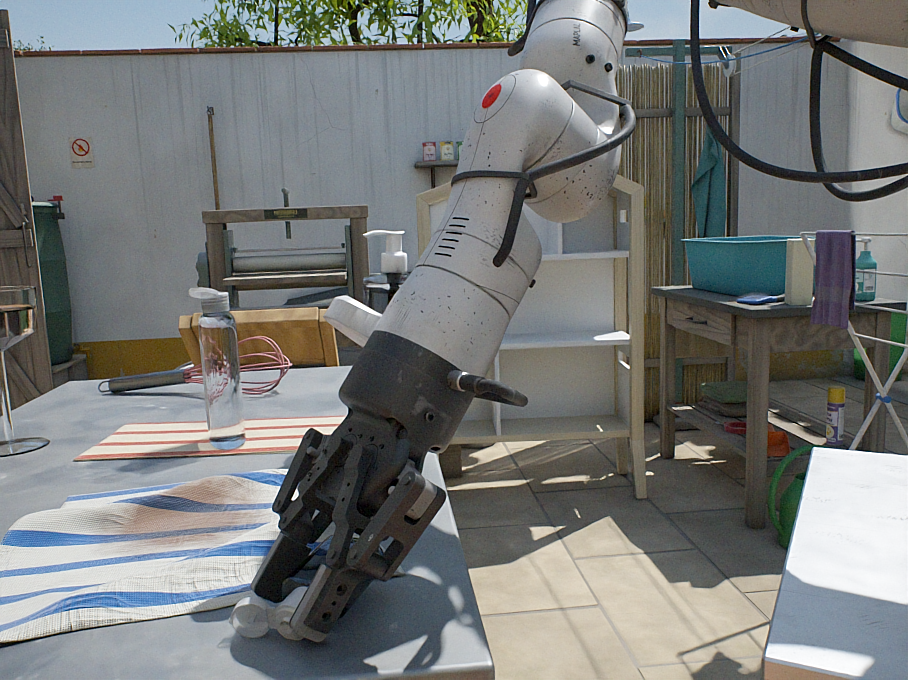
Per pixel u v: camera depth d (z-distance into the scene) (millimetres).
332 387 1106
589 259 3027
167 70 4193
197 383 1175
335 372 1220
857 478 578
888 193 489
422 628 438
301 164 4335
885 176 472
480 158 485
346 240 2184
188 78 4209
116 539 581
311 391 1085
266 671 402
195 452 798
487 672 400
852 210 4686
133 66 4173
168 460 782
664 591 2177
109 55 4152
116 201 4269
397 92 4326
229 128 4269
